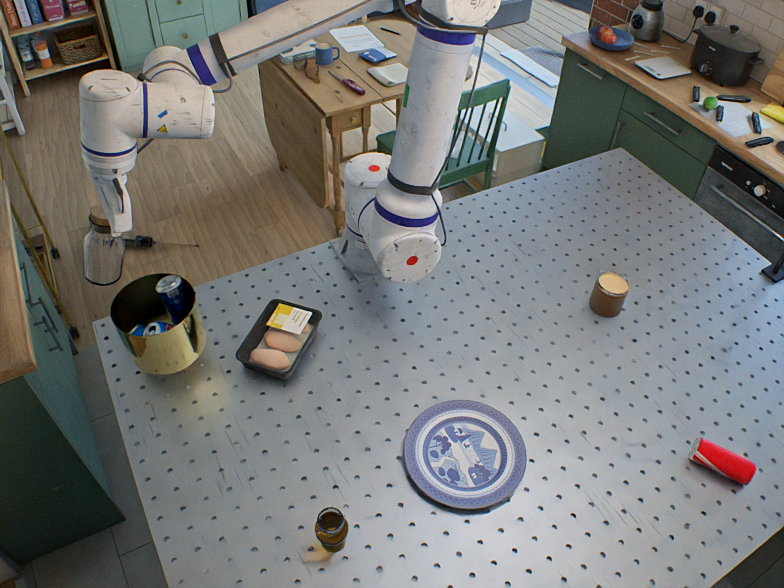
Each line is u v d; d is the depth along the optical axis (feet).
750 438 4.592
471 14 3.562
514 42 16.123
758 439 4.586
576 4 18.437
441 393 4.834
